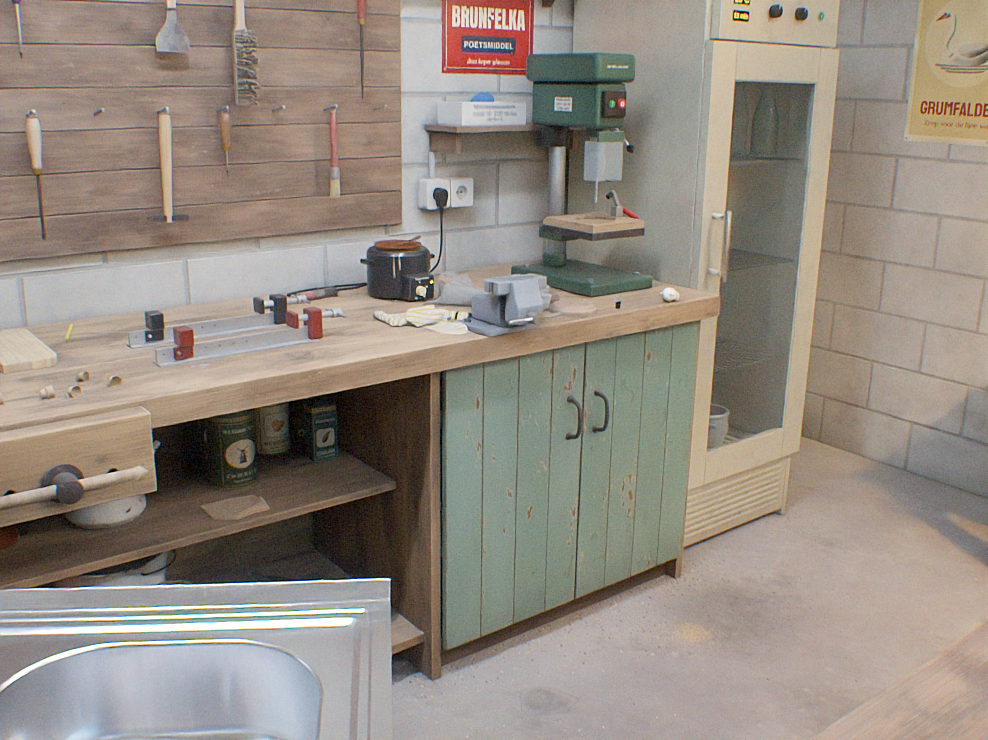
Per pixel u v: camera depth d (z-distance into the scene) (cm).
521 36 294.6
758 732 225.8
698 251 278.0
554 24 301.4
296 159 257.2
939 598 286.0
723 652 258.4
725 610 279.3
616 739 223.2
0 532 203.5
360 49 256.1
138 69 227.1
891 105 362.0
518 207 309.6
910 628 269.9
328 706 96.4
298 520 281.1
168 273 245.5
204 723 109.9
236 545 270.5
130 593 111.6
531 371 238.0
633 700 237.7
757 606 281.5
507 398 235.3
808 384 412.5
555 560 259.1
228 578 268.1
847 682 245.1
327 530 277.7
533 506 249.3
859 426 396.1
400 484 240.6
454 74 283.5
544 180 313.5
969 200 344.6
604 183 302.8
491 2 285.1
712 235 279.5
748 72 273.0
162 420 179.9
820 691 241.4
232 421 229.3
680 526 289.2
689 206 277.5
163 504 226.4
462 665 251.5
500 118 279.7
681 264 283.5
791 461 391.3
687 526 309.5
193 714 109.5
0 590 110.0
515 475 242.9
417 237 269.3
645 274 295.5
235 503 225.9
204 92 238.0
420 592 241.6
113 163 228.7
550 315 222.8
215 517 218.9
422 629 243.9
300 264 267.6
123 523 215.2
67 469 162.7
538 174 311.4
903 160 362.0
